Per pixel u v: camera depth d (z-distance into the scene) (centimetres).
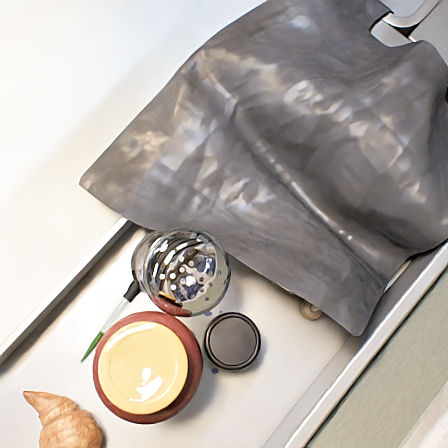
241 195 62.9
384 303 61.5
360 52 66.4
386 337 56.1
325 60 64.8
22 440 62.1
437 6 72.8
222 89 64.5
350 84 62.2
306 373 64.0
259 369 64.0
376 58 65.4
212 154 62.7
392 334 58.4
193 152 62.7
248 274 66.0
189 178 62.8
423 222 57.7
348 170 60.2
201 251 51.9
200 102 63.2
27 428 62.4
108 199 62.1
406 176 57.5
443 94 61.7
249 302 65.4
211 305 52.6
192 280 51.5
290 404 63.4
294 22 66.2
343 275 57.7
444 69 60.5
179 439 62.5
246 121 64.9
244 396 63.4
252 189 63.0
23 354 63.8
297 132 62.2
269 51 63.4
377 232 63.2
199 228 59.7
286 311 65.3
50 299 60.0
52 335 64.2
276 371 64.0
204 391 63.4
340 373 55.5
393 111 58.5
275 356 64.3
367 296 58.1
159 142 63.1
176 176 62.7
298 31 66.1
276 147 65.2
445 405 35.4
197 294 51.8
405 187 57.7
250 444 62.5
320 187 64.0
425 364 43.6
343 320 53.0
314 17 66.4
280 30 65.9
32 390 63.1
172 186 62.5
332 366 60.8
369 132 58.8
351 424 48.5
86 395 63.1
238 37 65.1
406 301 56.8
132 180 62.5
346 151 59.8
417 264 61.9
